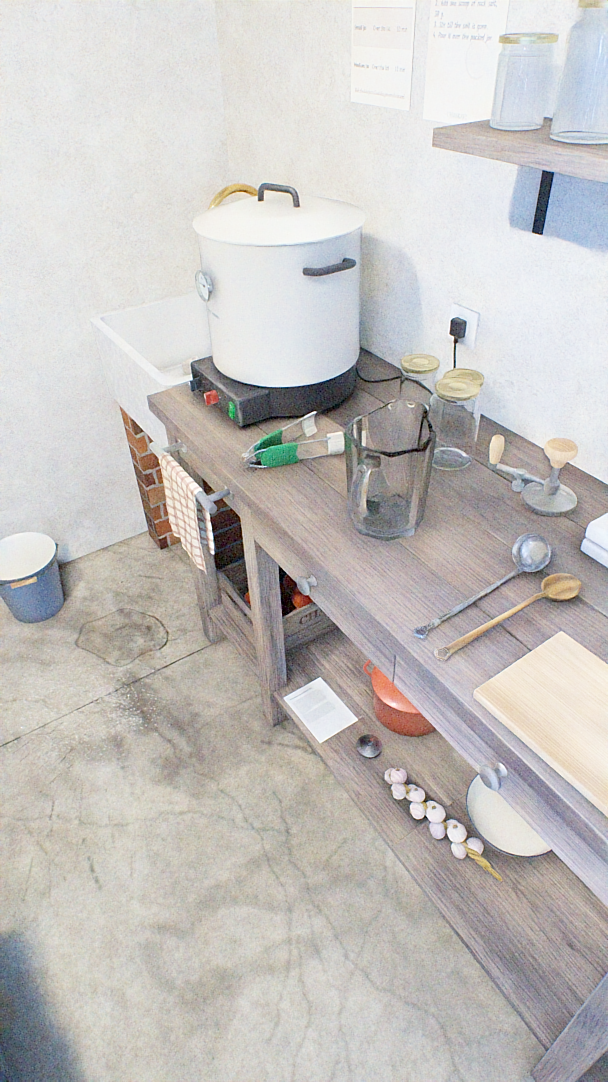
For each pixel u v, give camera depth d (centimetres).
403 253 161.3
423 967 150.2
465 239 143.6
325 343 147.1
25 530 242.9
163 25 183.3
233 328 145.7
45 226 193.9
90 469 244.3
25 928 159.0
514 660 101.5
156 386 179.0
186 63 191.3
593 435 134.9
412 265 160.3
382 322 178.1
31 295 201.7
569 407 137.3
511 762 91.3
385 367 178.3
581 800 84.1
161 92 191.8
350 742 176.7
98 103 184.8
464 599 111.7
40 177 186.6
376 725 180.4
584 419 135.3
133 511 264.7
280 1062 137.7
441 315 158.4
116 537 266.9
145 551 263.4
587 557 118.7
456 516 128.7
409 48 136.3
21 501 236.0
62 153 186.4
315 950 153.5
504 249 136.0
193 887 165.1
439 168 142.1
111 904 162.6
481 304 146.7
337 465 143.4
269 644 176.6
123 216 204.2
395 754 173.5
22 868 169.9
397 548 122.1
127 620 235.2
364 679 192.3
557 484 127.9
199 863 169.6
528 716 91.0
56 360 216.3
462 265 147.1
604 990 98.8
